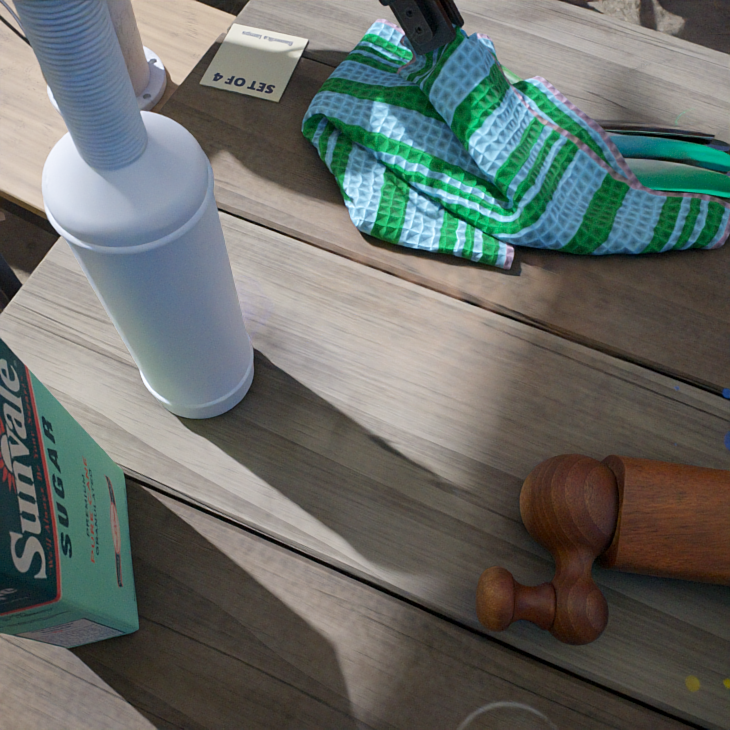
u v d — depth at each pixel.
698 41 1.750
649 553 0.331
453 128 0.450
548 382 0.418
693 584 0.367
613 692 0.353
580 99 0.528
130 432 0.395
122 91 0.218
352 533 0.373
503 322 0.436
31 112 0.709
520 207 0.438
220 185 0.479
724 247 0.469
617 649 0.351
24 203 0.661
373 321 0.434
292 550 0.381
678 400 0.416
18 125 0.700
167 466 0.387
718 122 0.523
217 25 0.776
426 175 0.461
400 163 0.463
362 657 0.346
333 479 0.387
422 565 0.367
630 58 0.552
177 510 0.376
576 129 0.480
